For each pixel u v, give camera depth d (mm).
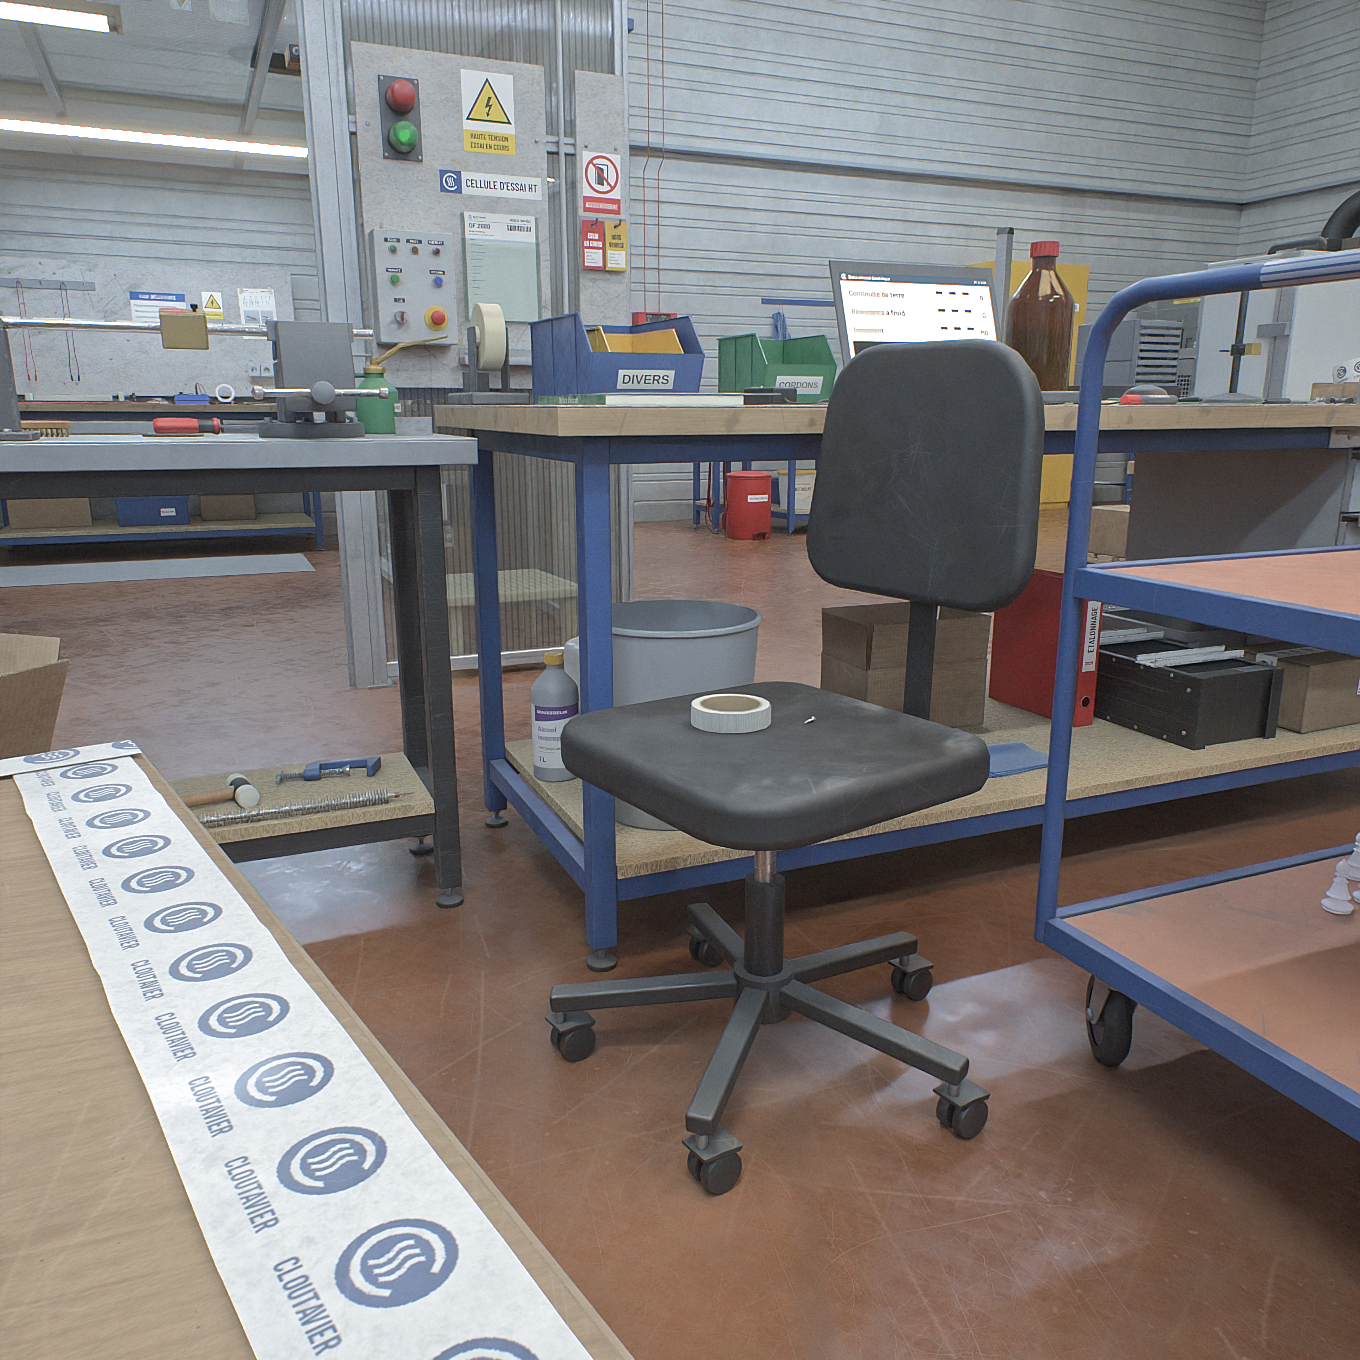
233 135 5917
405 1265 227
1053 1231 1182
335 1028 313
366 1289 221
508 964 1741
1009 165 9033
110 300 6647
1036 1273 1126
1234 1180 1262
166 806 486
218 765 2703
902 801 1226
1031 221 9235
